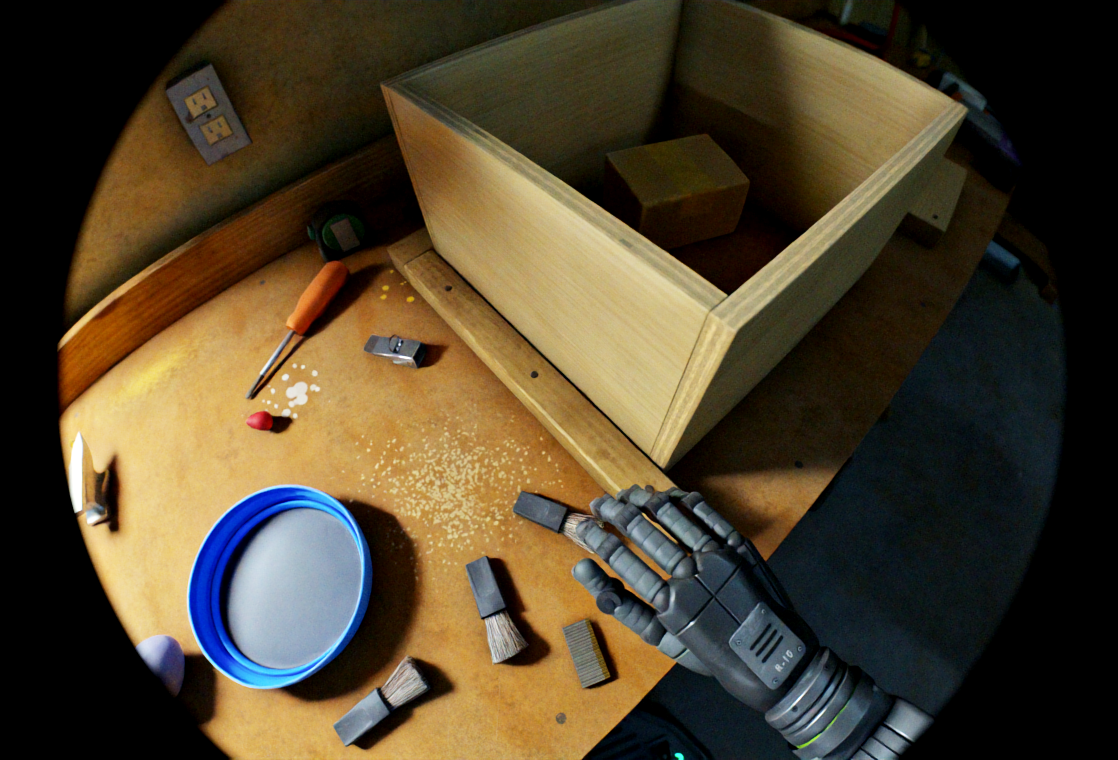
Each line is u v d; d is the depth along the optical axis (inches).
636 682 13.74
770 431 18.28
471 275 20.14
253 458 18.06
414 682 13.26
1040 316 64.78
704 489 17.08
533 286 15.40
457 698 13.56
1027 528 46.70
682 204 21.29
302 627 14.47
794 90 19.78
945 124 13.65
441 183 16.33
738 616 9.67
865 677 8.90
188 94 16.09
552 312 15.45
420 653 14.28
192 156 19.30
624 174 21.77
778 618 9.76
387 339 20.62
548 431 18.50
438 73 15.74
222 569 15.32
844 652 41.98
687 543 10.77
